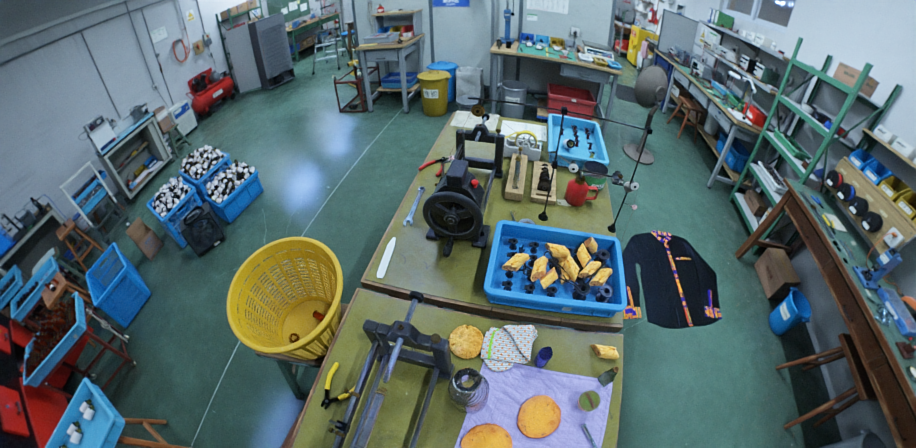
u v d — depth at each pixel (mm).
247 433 997
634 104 3558
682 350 1284
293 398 1184
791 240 1484
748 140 1861
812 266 1210
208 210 1717
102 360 1015
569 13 2464
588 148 1281
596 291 782
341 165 2506
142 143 2579
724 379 1092
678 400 1086
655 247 1814
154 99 2924
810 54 1091
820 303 1061
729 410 955
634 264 1730
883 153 607
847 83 699
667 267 1694
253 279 895
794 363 895
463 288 821
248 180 2105
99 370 957
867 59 600
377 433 544
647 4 4798
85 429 410
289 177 2428
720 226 1936
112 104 2185
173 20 2692
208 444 893
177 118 3202
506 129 1405
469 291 814
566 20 2530
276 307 981
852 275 604
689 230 1919
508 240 883
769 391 942
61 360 592
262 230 1987
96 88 1855
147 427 720
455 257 895
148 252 1689
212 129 3490
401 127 2924
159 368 1119
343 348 692
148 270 1654
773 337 1176
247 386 1184
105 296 1074
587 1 2307
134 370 1052
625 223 1986
